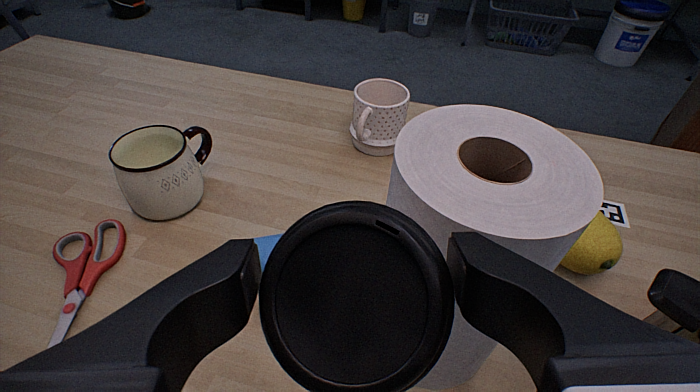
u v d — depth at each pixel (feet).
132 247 1.483
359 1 9.667
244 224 1.585
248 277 0.395
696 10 9.353
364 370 0.371
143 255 1.459
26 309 1.288
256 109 2.196
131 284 1.369
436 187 0.698
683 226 1.667
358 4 9.719
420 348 0.360
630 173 1.910
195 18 9.783
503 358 1.229
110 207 1.625
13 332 1.231
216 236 1.536
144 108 2.162
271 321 0.383
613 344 0.262
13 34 8.742
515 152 0.802
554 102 7.472
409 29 9.473
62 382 0.214
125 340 0.284
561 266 1.493
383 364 0.369
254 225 1.584
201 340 0.357
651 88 8.018
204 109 2.177
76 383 0.213
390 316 0.374
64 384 0.212
